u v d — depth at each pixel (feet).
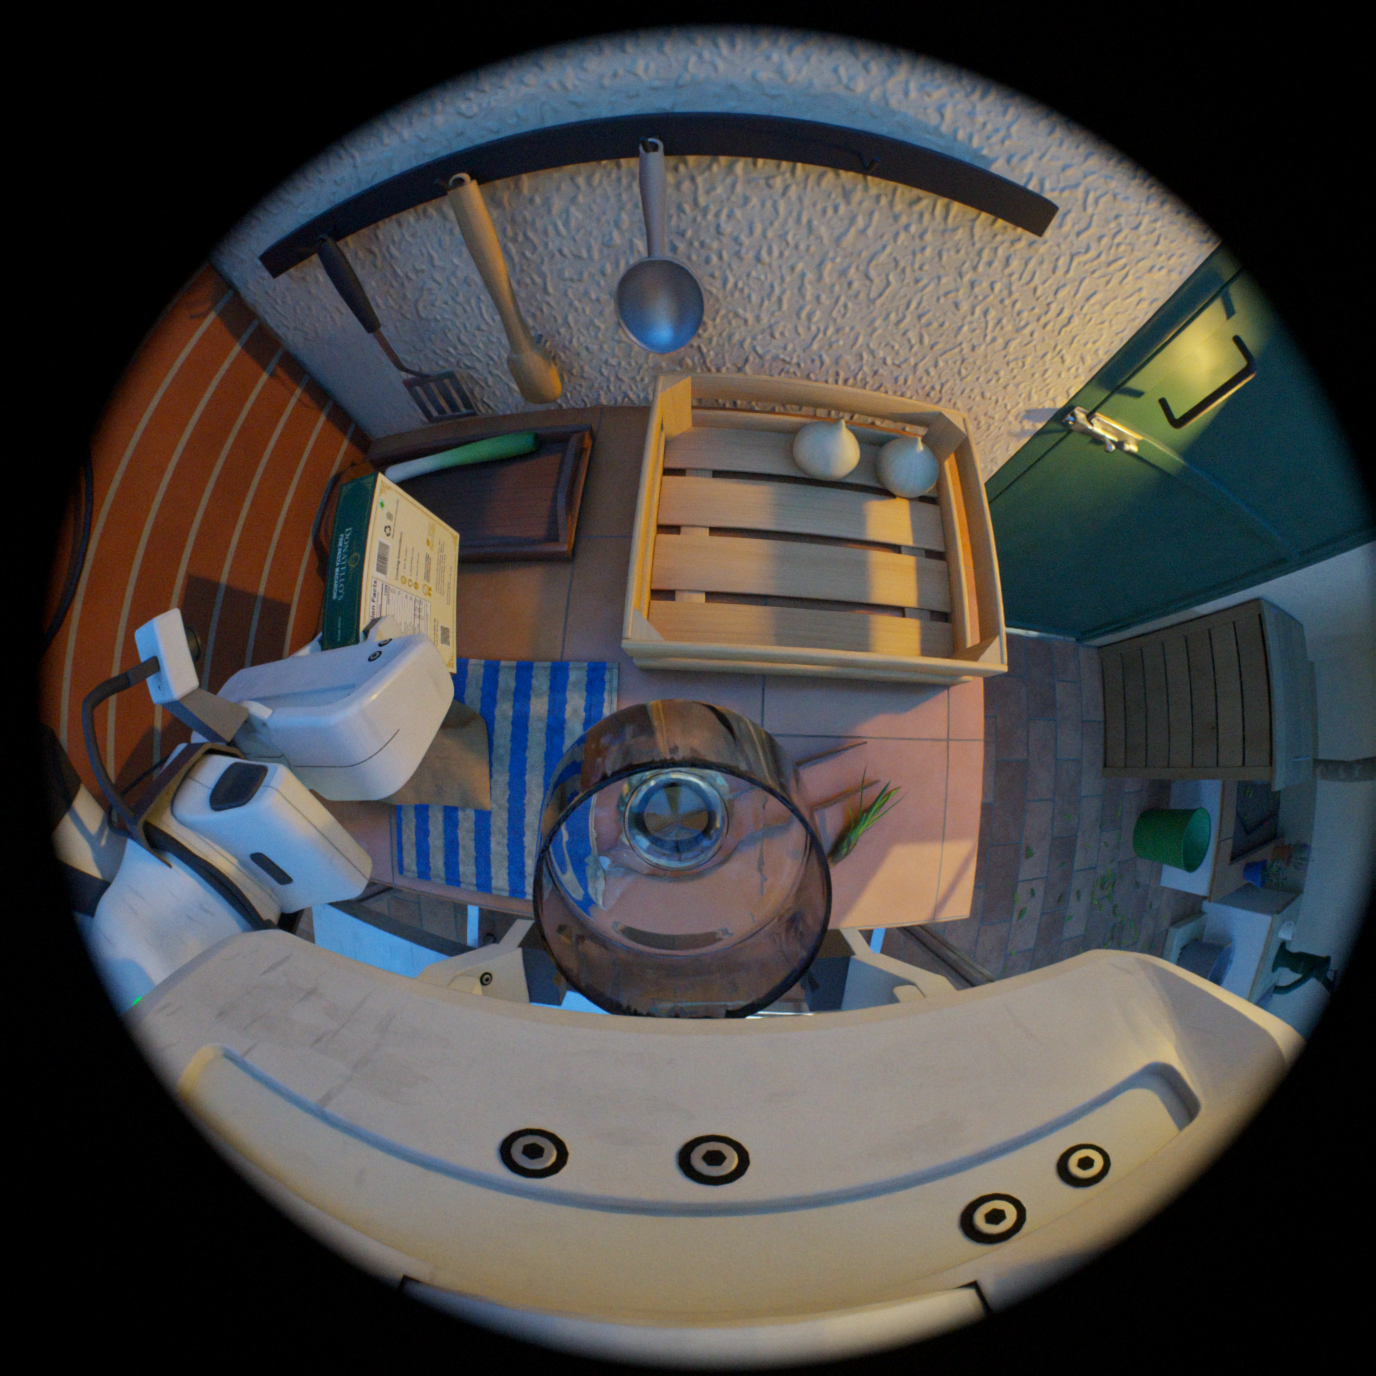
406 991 0.185
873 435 1.542
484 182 0.496
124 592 0.471
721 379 1.309
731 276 1.005
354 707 0.477
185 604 0.750
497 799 1.428
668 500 1.538
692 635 1.487
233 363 0.615
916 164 0.459
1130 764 4.010
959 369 1.267
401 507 0.858
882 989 0.290
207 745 0.338
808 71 0.255
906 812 1.489
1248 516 1.334
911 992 0.257
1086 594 3.300
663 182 0.560
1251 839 3.570
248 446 0.862
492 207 0.633
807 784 1.488
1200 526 1.735
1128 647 4.109
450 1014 0.178
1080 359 1.001
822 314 1.137
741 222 0.792
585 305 1.105
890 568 1.542
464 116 0.276
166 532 0.602
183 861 0.251
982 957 4.202
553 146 0.437
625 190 0.664
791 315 1.158
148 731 0.612
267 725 0.482
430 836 1.400
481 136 0.367
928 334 1.136
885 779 1.499
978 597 1.352
